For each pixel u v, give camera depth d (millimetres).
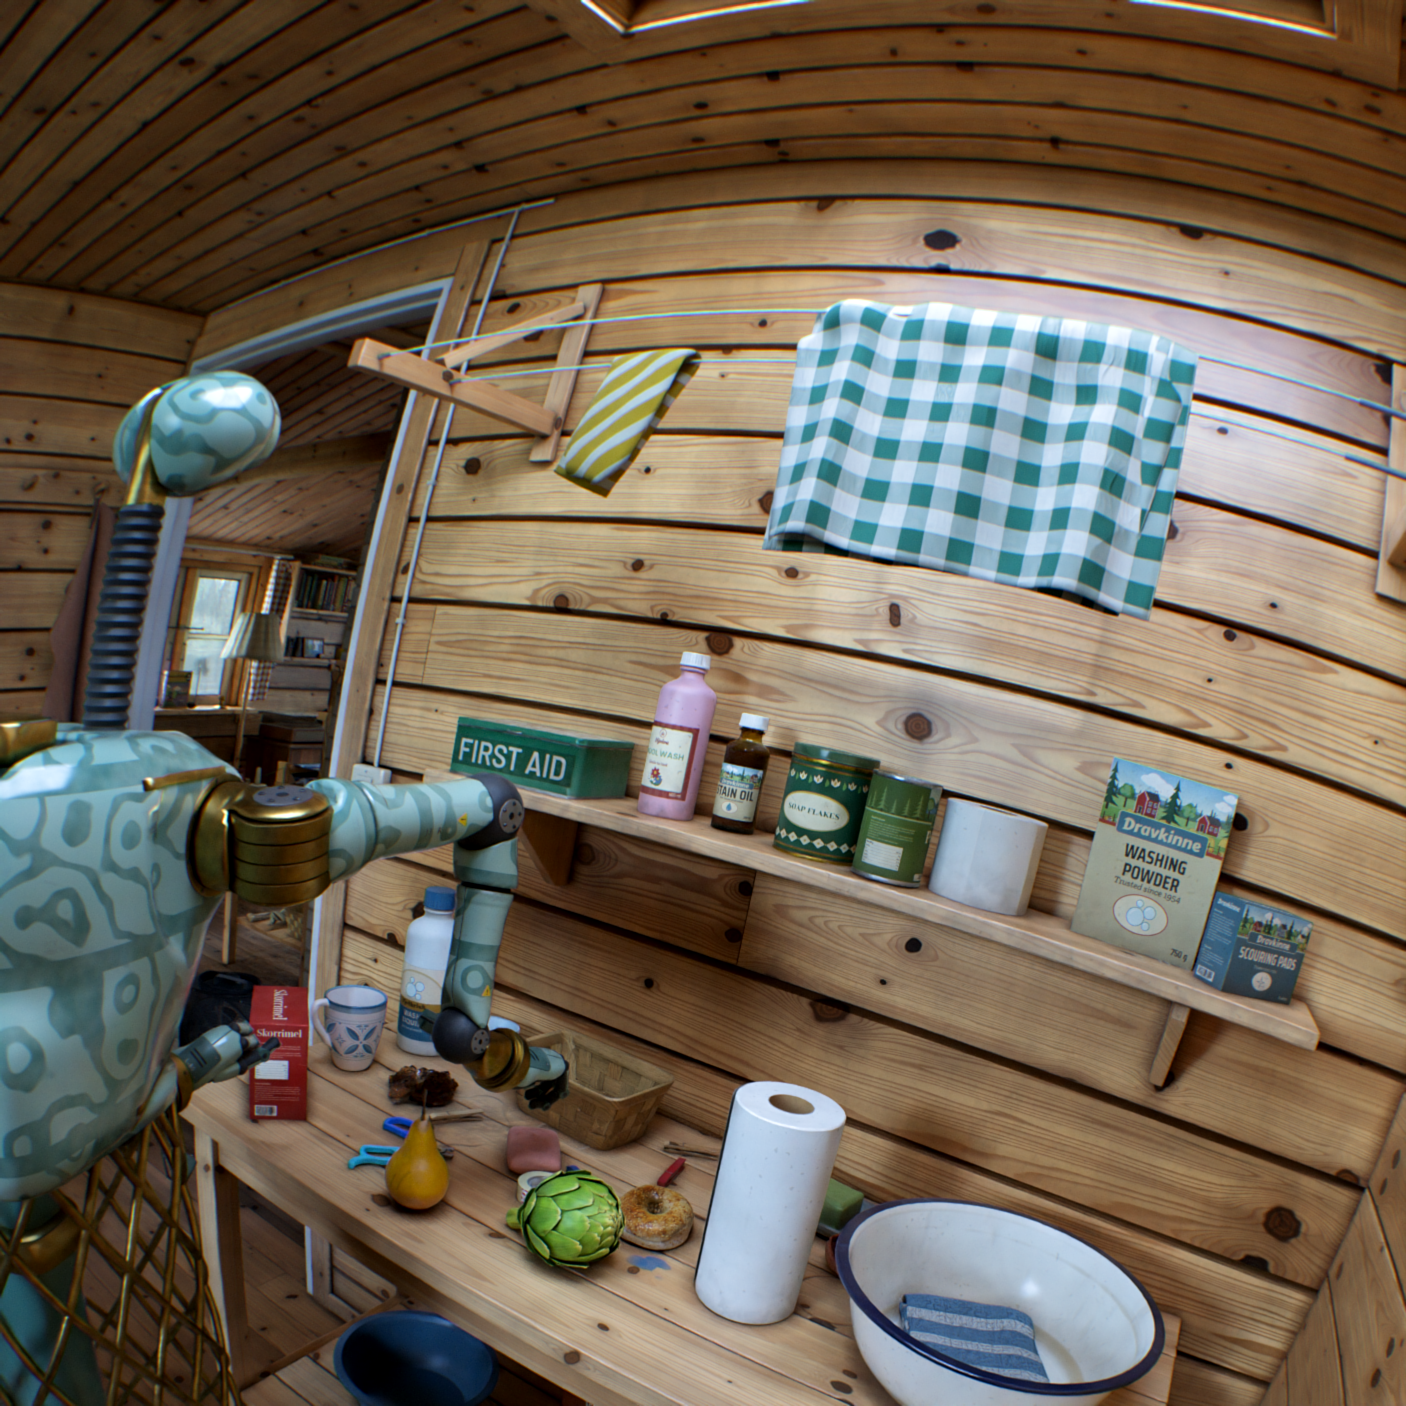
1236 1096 1017
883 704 1103
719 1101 1316
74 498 1473
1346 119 452
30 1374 611
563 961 1381
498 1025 1395
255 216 1045
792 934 1218
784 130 845
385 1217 965
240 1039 898
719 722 1199
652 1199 1076
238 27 445
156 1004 614
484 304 1197
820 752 1012
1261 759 938
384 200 1073
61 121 503
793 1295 950
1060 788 1036
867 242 944
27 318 1090
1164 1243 1089
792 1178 884
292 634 4749
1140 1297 909
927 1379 787
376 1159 1054
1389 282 674
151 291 1294
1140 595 621
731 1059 1294
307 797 650
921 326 628
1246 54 418
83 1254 585
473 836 839
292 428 2964
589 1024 1389
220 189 908
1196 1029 1024
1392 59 303
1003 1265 1032
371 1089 1231
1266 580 873
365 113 759
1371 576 814
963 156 835
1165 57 479
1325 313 729
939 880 1009
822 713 1138
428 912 1321
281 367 2436
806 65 668
